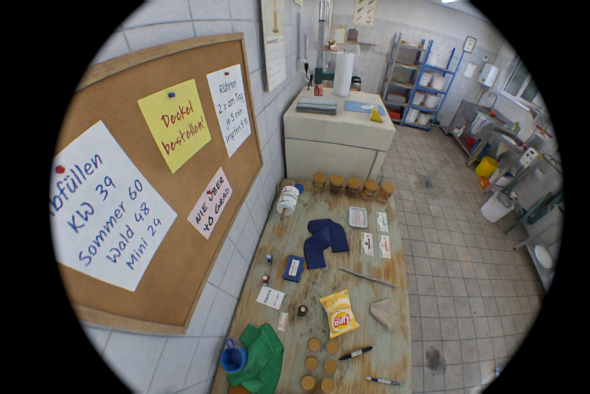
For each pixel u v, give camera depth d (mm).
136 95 172
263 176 768
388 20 2442
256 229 777
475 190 2340
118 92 147
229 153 444
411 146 3048
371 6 2319
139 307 211
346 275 725
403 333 566
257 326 585
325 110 848
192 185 325
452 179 2481
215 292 474
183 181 298
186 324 322
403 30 2508
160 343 258
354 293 675
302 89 1138
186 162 298
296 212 938
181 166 287
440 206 2098
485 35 2062
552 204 1240
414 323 1243
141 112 187
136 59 151
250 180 611
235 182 505
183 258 319
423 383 936
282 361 512
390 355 519
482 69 2538
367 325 594
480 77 2593
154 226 242
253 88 517
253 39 434
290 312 625
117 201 176
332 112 837
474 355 1005
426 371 991
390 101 3297
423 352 1087
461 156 2979
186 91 256
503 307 1226
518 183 1641
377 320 599
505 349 975
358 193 1040
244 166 547
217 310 490
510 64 1976
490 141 2672
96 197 147
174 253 293
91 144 132
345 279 714
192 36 235
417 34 2491
